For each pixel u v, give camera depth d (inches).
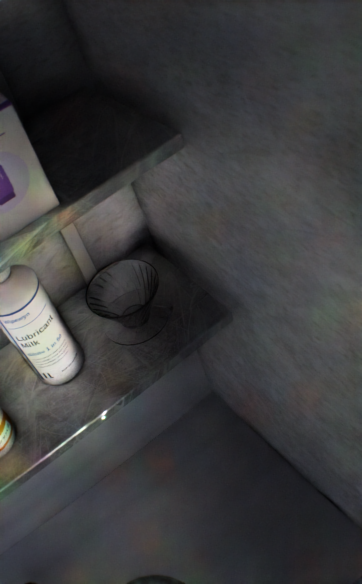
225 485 51.54
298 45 17.21
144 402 52.37
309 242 24.79
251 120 22.44
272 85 19.80
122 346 36.46
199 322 36.24
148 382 34.64
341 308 25.98
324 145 19.62
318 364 32.13
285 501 49.07
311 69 17.51
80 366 35.80
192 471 53.28
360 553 44.04
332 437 37.56
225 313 36.20
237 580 45.24
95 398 34.34
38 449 32.85
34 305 30.93
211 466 53.16
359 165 18.70
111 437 52.11
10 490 31.99
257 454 52.83
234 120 23.49
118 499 53.03
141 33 24.82
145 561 48.27
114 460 54.37
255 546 46.95
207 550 47.74
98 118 29.25
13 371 37.25
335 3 14.63
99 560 49.20
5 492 31.80
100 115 29.42
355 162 18.78
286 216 25.05
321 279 25.92
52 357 33.62
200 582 45.86
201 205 31.96
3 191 22.98
